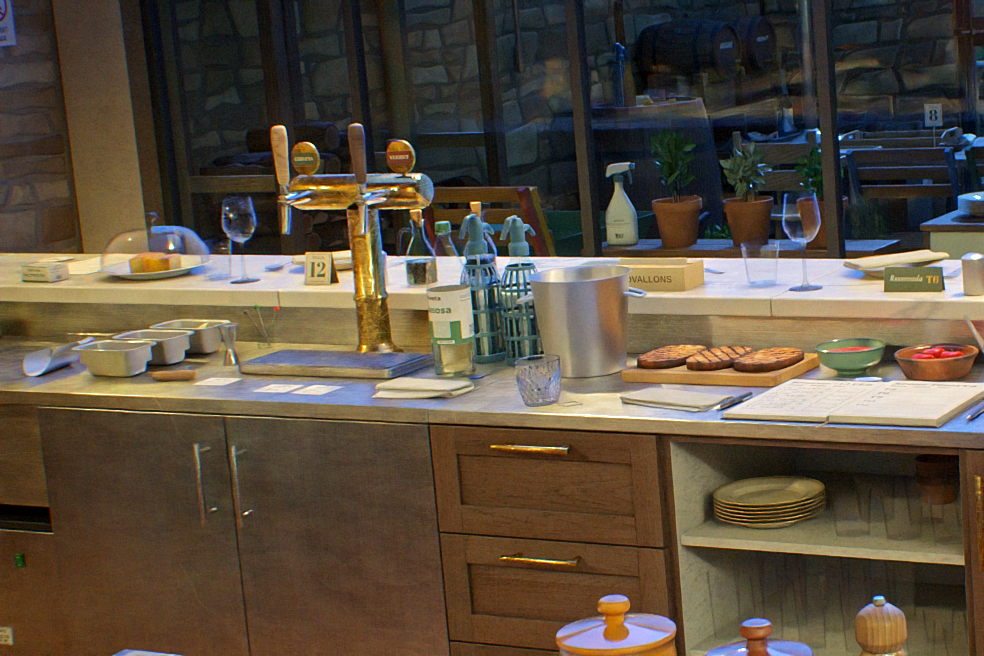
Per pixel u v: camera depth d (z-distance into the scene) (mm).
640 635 2457
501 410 4305
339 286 5132
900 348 4511
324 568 4573
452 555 4421
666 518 4203
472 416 4332
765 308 4589
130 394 4723
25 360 5060
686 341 4729
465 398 4441
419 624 4492
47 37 7930
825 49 6752
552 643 4355
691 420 4114
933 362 4269
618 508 4235
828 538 4122
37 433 4881
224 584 4702
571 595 4322
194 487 4687
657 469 4170
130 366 4903
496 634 4411
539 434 4273
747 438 4092
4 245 7774
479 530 4380
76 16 7899
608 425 4197
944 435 3892
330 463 4513
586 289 4509
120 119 7903
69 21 7918
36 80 7885
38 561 5011
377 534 4495
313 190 4908
